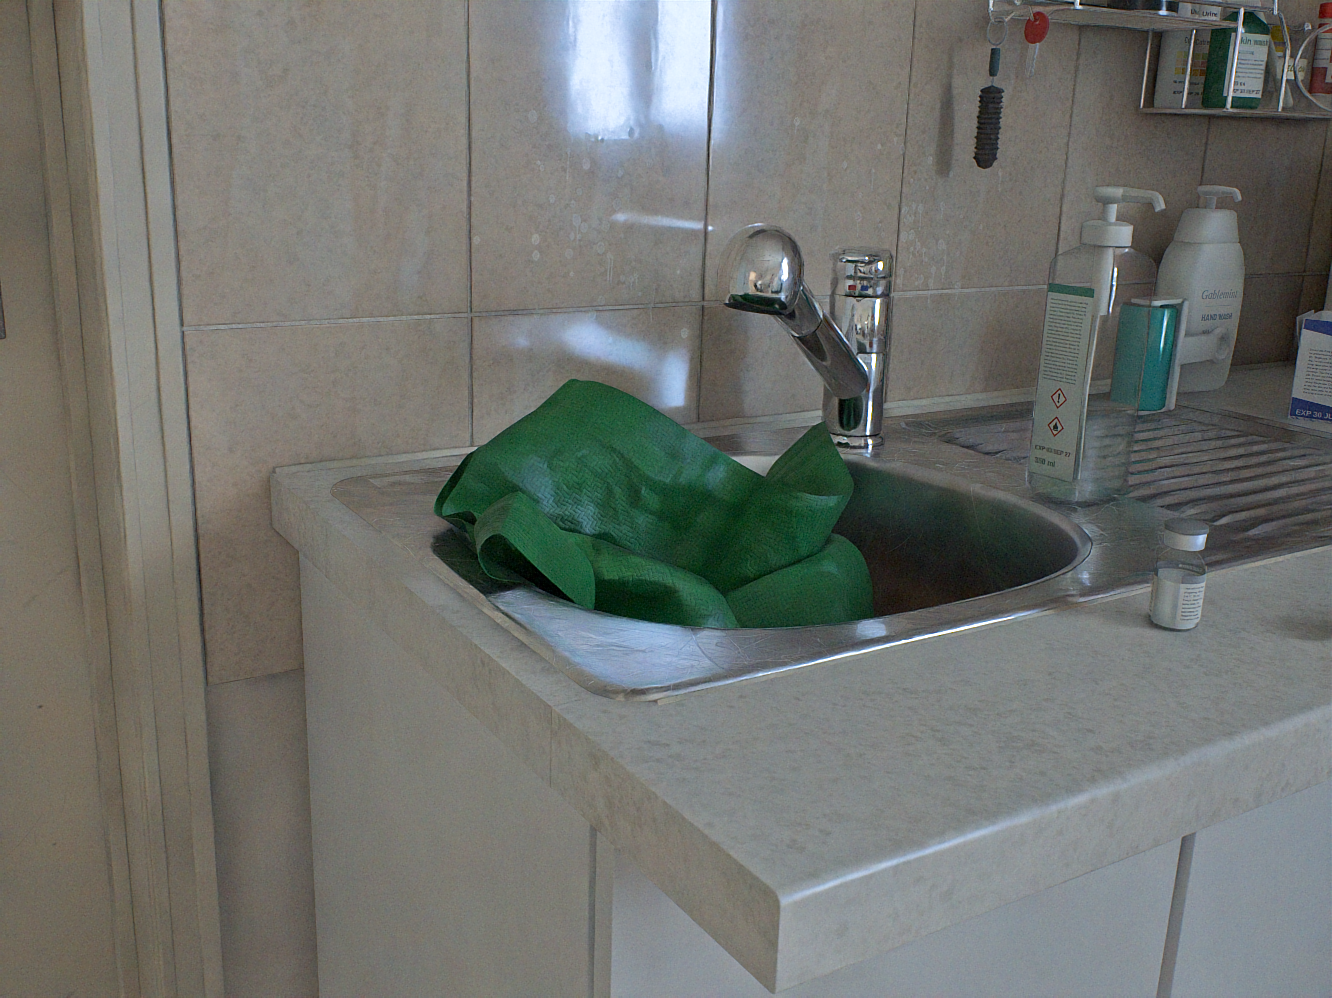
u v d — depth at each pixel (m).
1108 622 0.664
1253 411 1.206
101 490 0.898
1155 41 1.245
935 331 1.188
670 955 0.586
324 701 0.898
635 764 0.500
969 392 1.229
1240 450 1.056
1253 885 0.832
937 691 0.574
